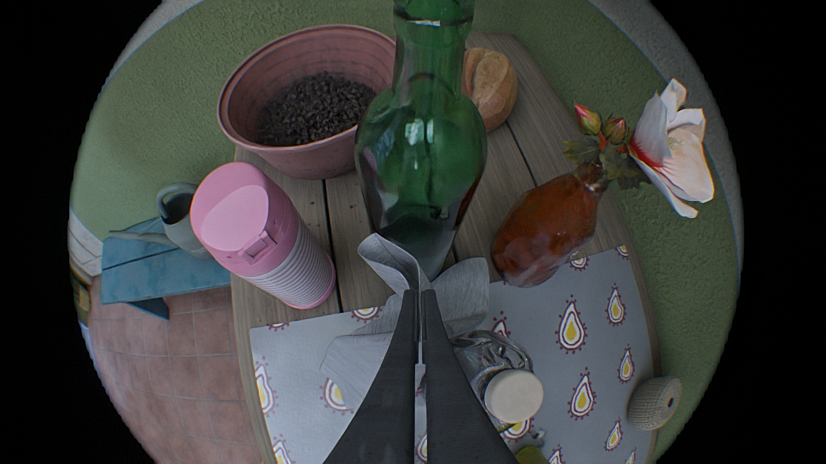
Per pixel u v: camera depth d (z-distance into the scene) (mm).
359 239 358
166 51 358
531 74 480
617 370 296
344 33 363
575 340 314
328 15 446
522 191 386
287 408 283
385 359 78
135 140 516
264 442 266
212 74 475
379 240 214
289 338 312
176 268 759
